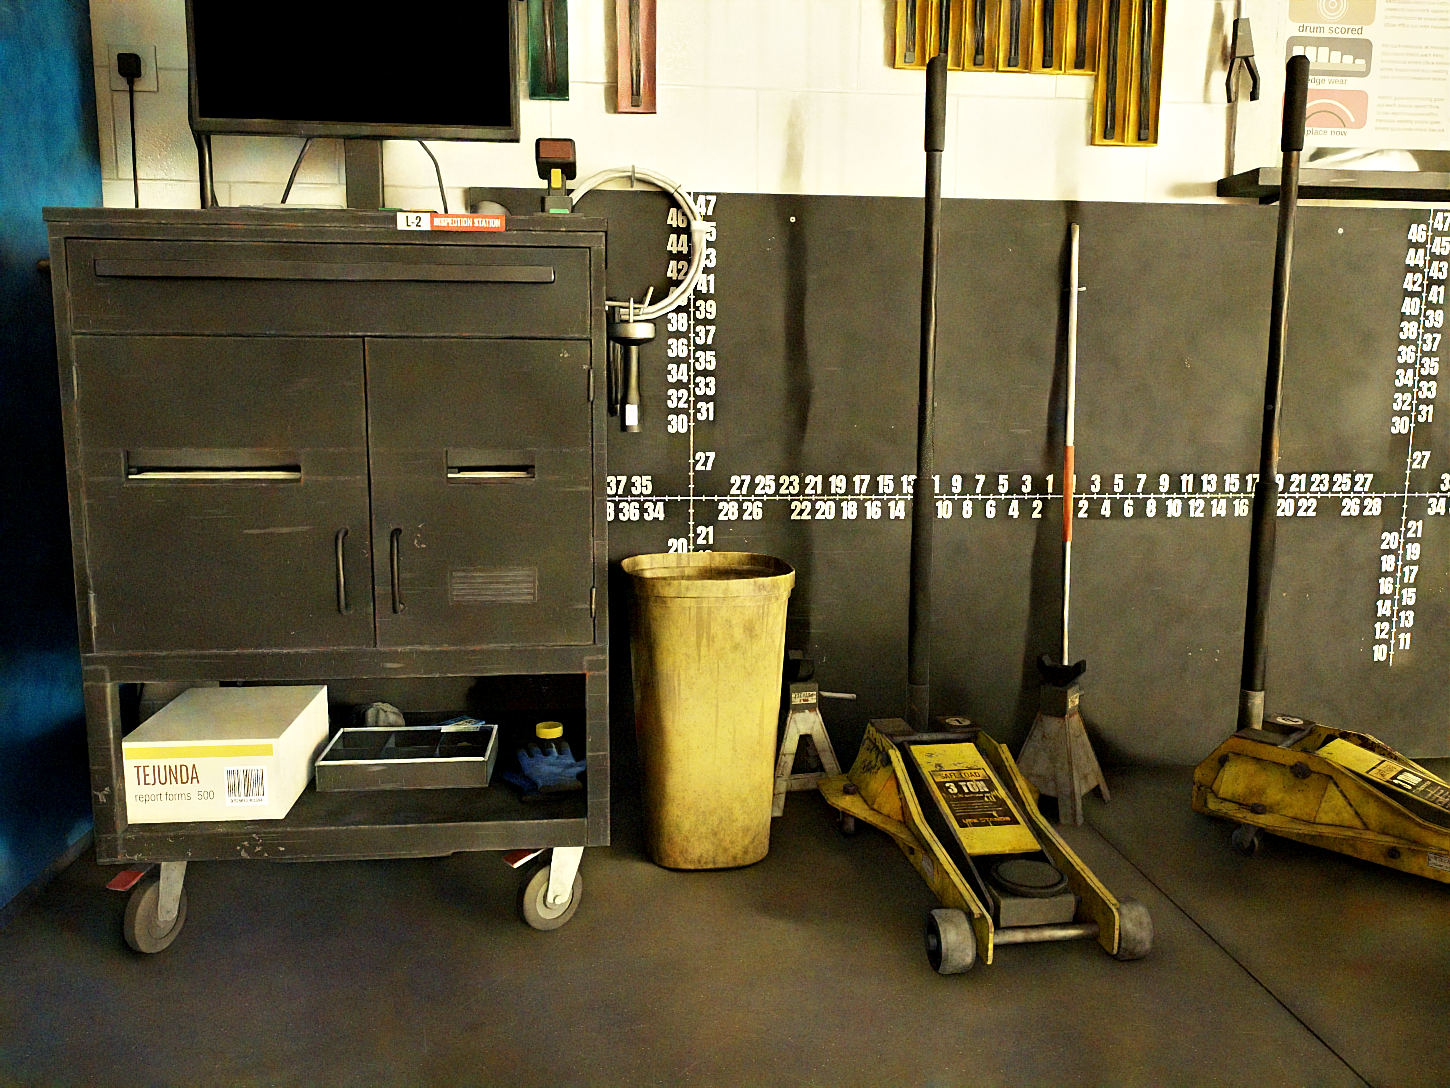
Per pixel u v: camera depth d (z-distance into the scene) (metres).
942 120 2.096
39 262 1.644
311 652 1.671
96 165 2.160
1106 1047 1.515
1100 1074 1.456
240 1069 1.454
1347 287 2.475
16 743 1.849
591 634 1.709
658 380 2.348
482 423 1.648
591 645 1.714
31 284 1.911
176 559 1.630
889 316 2.379
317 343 1.609
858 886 1.984
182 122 2.195
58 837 1.987
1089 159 2.390
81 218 1.551
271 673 1.669
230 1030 1.540
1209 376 2.471
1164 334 2.447
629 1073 1.452
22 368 1.879
